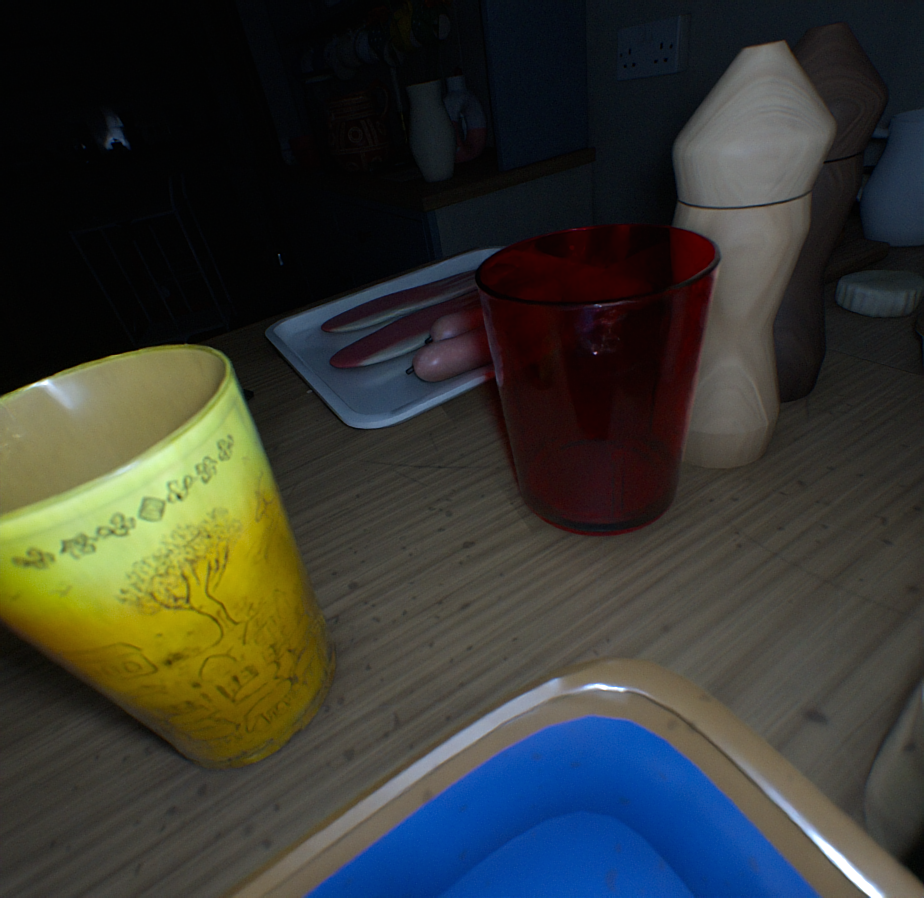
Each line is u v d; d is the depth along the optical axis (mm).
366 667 182
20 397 141
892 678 152
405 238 1245
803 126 161
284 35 1981
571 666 129
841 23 194
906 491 207
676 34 915
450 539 226
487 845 126
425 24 1183
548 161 1159
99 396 153
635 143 1118
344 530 242
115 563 104
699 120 176
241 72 3351
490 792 122
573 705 125
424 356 319
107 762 170
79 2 4480
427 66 1631
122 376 153
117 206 4957
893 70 721
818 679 155
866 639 162
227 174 4703
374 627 195
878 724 143
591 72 1139
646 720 120
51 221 4783
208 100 5015
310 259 2173
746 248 182
